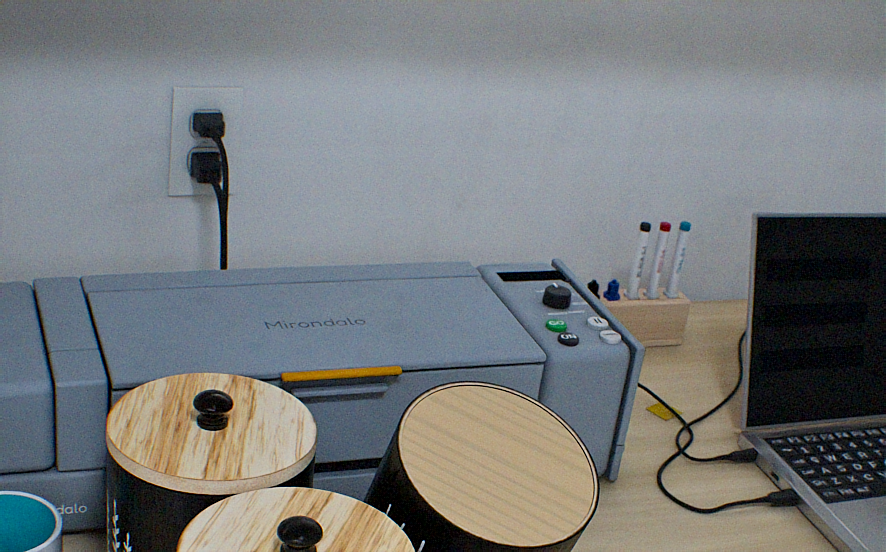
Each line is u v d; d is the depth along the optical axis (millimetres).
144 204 1368
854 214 1381
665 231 1501
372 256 1500
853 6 1570
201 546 848
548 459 980
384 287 1249
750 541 1241
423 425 959
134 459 920
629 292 1528
